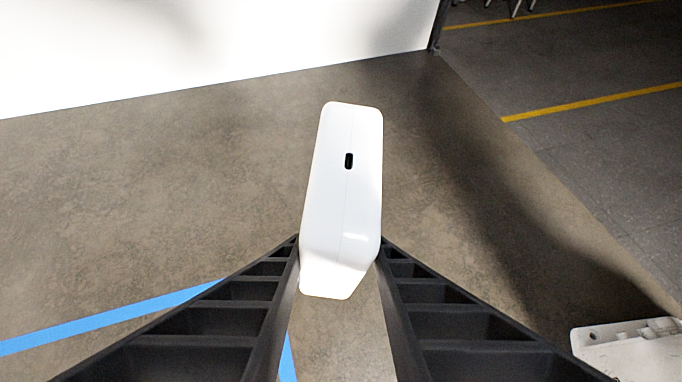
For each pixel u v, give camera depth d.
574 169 1.687
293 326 0.378
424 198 0.497
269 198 0.493
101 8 0.506
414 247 0.444
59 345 0.362
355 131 0.118
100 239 0.446
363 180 0.106
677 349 0.276
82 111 0.615
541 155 1.747
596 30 2.650
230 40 0.612
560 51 2.433
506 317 0.070
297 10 0.605
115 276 0.413
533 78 2.204
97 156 0.543
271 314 0.071
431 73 0.711
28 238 0.445
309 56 0.694
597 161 1.725
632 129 1.890
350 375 0.348
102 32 0.534
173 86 0.652
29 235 0.448
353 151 0.113
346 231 0.095
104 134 0.576
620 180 1.644
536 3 2.961
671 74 2.258
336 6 0.622
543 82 2.176
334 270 0.108
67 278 0.411
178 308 0.073
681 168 1.701
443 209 0.485
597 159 1.734
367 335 0.373
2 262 0.423
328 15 0.631
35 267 0.419
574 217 0.479
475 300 0.077
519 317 0.388
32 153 0.545
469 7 2.889
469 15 2.790
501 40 2.525
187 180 0.513
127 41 0.557
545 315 0.390
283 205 0.485
